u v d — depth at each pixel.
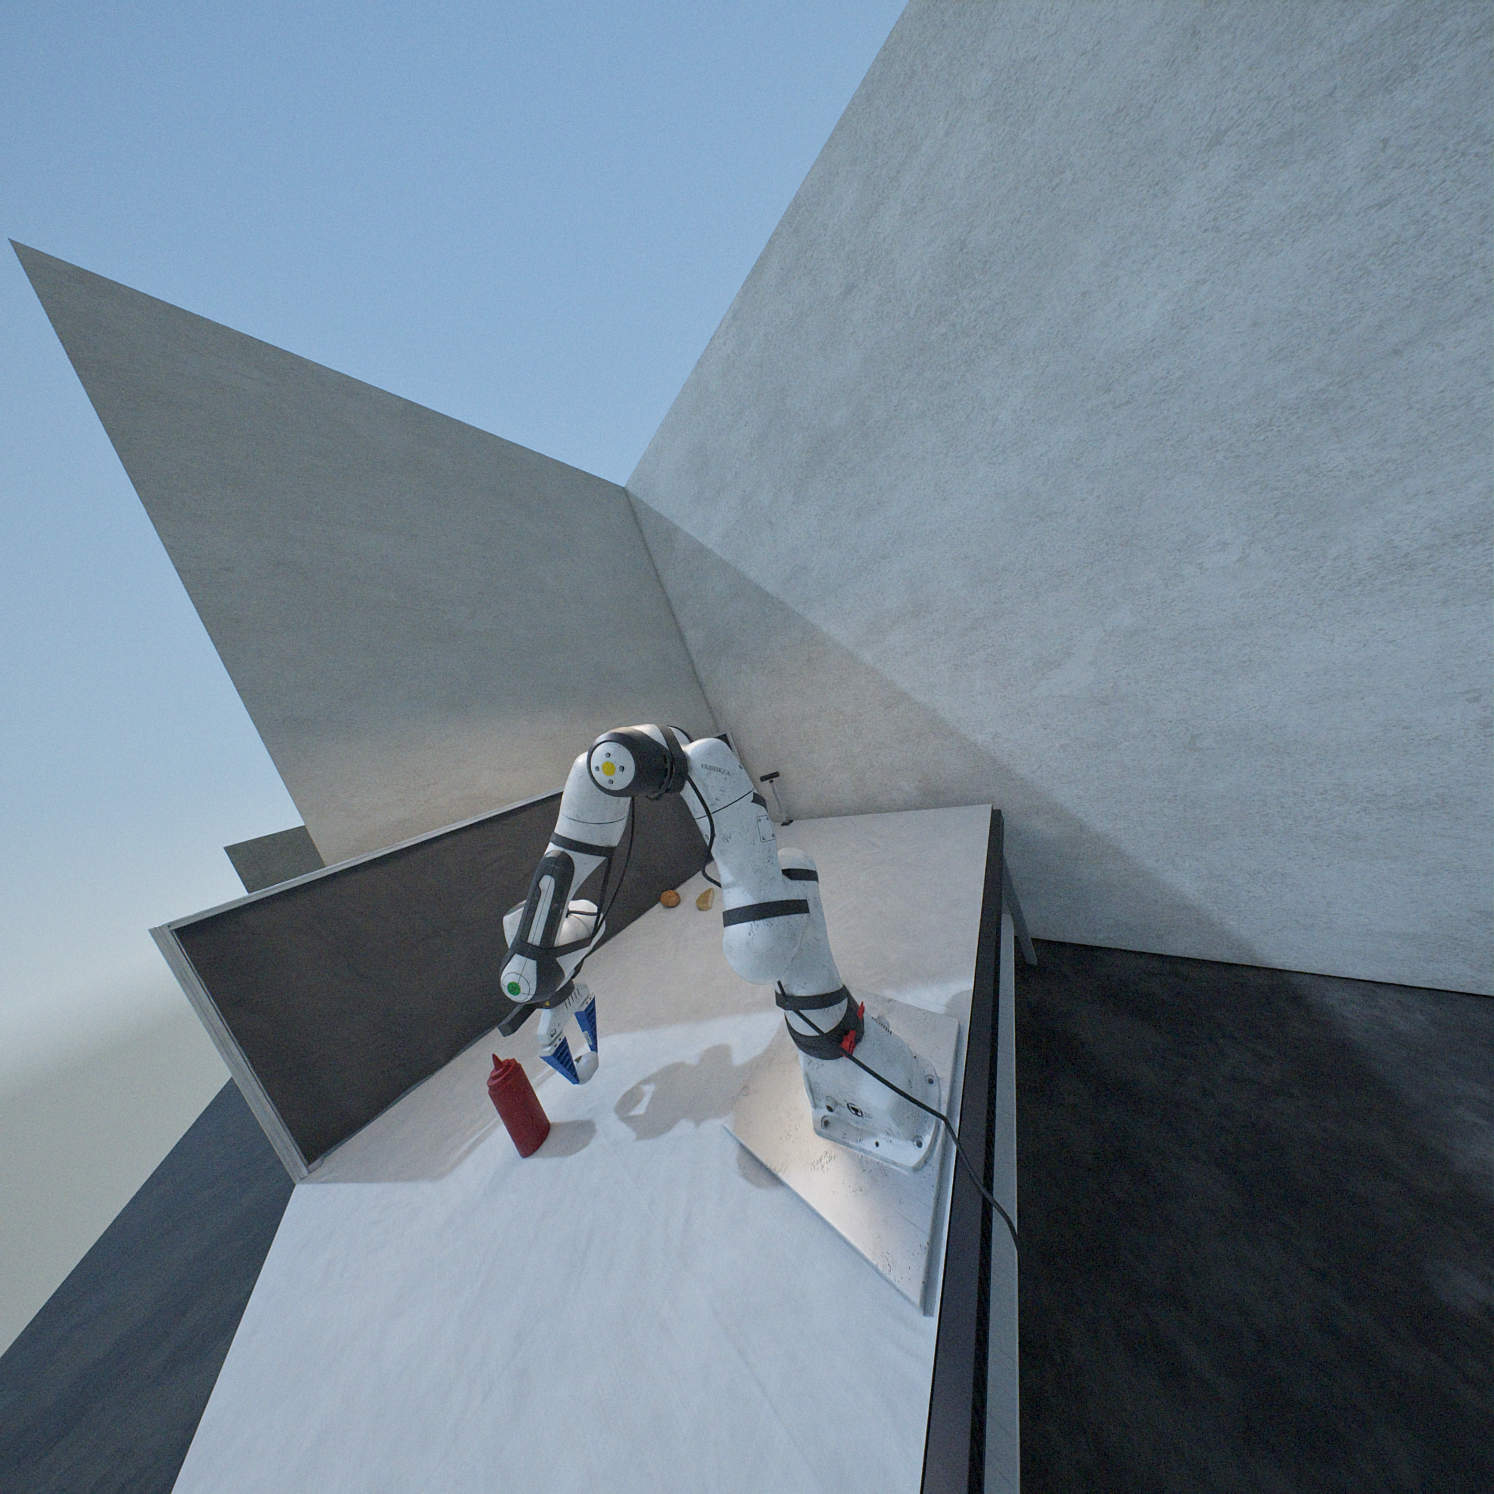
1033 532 1.057
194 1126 2.371
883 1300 0.331
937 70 0.897
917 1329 0.310
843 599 1.484
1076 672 1.094
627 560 1.983
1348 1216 0.624
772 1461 0.276
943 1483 0.248
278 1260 0.578
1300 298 0.702
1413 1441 0.459
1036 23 0.789
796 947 0.424
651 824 1.588
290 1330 0.477
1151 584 0.944
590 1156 0.563
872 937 0.821
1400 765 0.793
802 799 1.976
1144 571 0.944
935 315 1.043
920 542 1.248
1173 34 0.698
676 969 0.981
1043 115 0.821
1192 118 0.713
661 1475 0.287
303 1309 0.496
